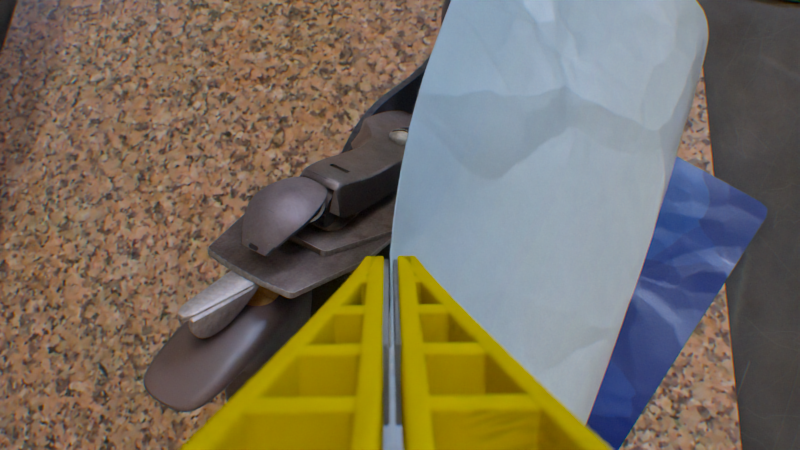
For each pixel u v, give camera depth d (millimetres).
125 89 329
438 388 96
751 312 253
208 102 319
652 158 198
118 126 322
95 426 271
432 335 111
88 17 349
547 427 78
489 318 170
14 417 278
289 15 330
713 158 276
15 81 341
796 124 276
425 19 316
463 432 80
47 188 315
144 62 333
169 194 304
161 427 267
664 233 263
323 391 96
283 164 301
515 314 173
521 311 173
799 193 266
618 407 243
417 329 103
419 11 319
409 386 85
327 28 323
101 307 290
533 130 174
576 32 188
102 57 338
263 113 312
